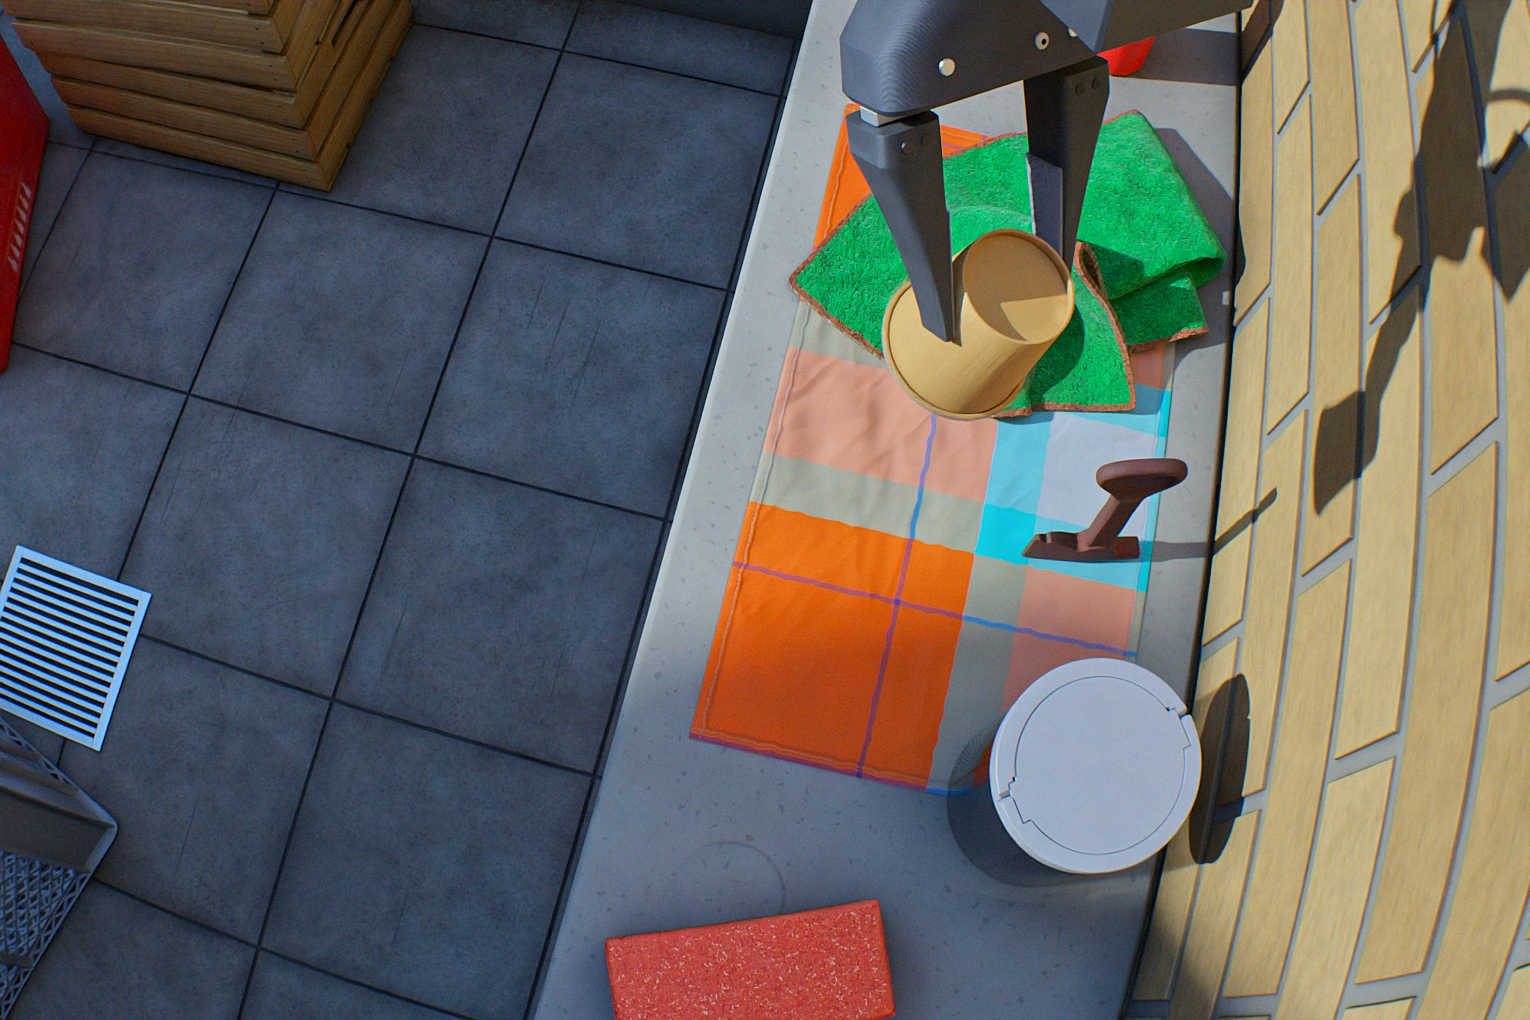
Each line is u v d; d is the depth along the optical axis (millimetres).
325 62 1590
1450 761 424
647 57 1817
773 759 772
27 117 1691
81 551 1520
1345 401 649
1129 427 859
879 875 742
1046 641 800
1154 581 816
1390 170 638
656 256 1689
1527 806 343
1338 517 623
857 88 442
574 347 1636
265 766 1421
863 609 809
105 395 1606
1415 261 586
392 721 1447
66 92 1663
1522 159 467
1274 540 712
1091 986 709
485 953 1340
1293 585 670
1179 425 860
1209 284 905
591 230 1703
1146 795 630
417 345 1636
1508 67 488
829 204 926
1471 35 535
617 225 1707
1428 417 543
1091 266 832
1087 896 733
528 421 1596
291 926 1345
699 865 745
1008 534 829
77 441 1579
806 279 897
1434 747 443
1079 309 858
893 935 727
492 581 1515
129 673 1460
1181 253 872
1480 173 517
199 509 1546
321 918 1351
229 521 1540
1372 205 660
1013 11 430
